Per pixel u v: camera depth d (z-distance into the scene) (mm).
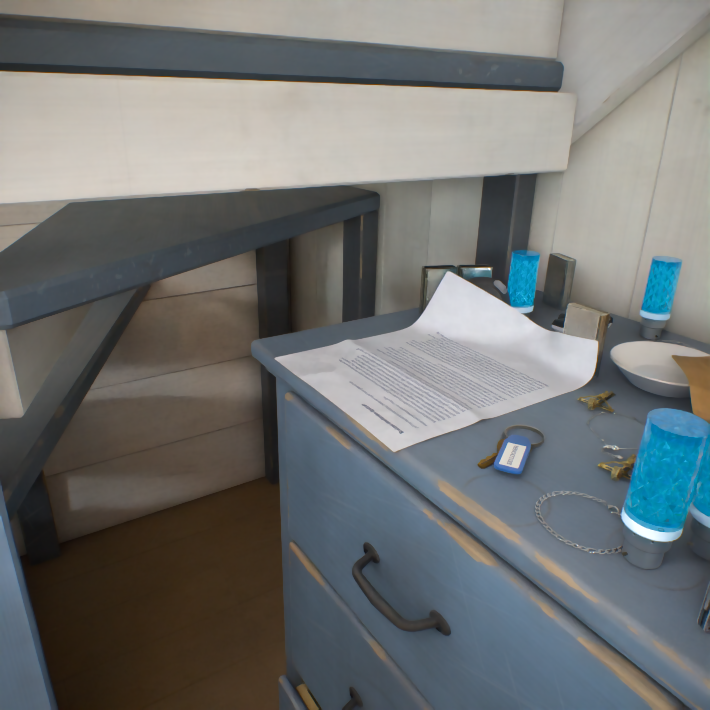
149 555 1472
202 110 507
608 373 613
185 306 1478
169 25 508
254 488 1737
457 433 496
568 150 769
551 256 805
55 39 459
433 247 1097
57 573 1410
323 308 1492
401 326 734
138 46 491
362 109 589
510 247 888
